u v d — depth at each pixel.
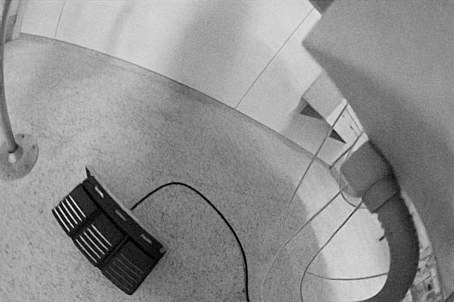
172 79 1.131
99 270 0.252
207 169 0.765
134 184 0.496
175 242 0.442
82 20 0.600
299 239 0.762
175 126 0.852
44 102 0.396
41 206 0.233
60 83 0.511
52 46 0.592
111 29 0.746
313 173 1.652
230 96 1.315
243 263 0.507
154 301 0.275
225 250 0.514
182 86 1.186
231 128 1.224
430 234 0.095
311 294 0.511
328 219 1.120
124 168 0.511
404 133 0.074
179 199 0.565
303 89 1.342
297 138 1.766
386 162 0.216
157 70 1.060
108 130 0.566
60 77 0.528
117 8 0.651
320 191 1.419
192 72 1.125
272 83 1.276
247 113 1.454
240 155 1.023
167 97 1.018
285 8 0.836
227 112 1.401
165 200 0.529
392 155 0.153
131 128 0.654
